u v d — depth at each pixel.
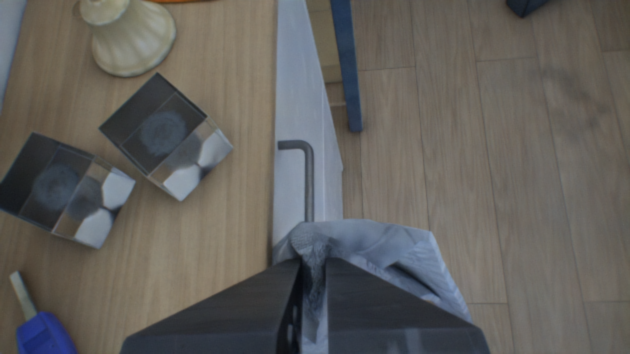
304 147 0.474
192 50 0.432
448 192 1.393
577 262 1.281
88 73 0.440
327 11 1.325
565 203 1.336
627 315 1.223
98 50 0.428
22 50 0.460
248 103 0.405
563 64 1.473
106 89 0.431
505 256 1.313
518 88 1.469
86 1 0.390
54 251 0.386
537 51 1.500
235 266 0.360
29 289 0.378
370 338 0.076
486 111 1.459
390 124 1.490
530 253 1.306
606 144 1.374
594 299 1.246
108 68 0.430
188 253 0.369
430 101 1.496
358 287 0.112
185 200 0.384
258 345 0.075
